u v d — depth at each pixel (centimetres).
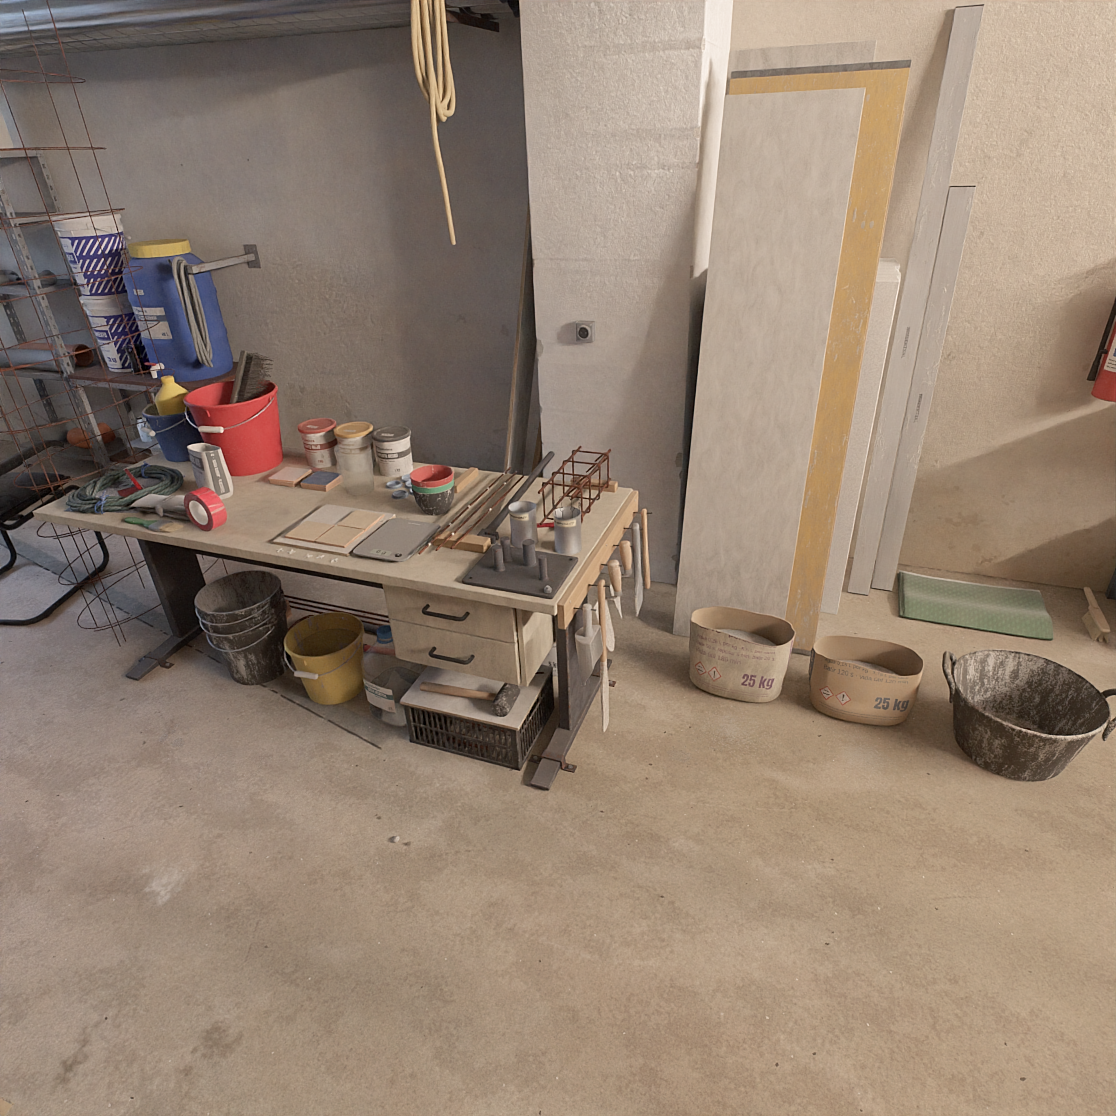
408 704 225.5
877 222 218.3
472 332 338.4
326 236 340.7
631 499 225.6
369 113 306.0
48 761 234.3
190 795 219.8
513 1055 154.5
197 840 205.4
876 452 278.3
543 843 200.4
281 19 255.9
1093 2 215.6
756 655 236.4
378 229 329.9
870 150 213.5
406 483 239.8
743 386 244.1
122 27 275.1
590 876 191.0
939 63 234.4
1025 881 185.3
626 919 180.2
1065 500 284.3
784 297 231.6
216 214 355.7
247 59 313.0
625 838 200.9
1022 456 282.0
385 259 335.8
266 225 349.0
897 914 178.8
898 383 267.4
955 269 255.0
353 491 237.8
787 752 226.2
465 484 237.3
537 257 264.3
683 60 219.7
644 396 275.8
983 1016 157.9
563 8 224.0
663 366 267.6
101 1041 159.9
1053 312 256.0
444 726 226.3
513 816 208.7
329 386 382.4
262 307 372.9
